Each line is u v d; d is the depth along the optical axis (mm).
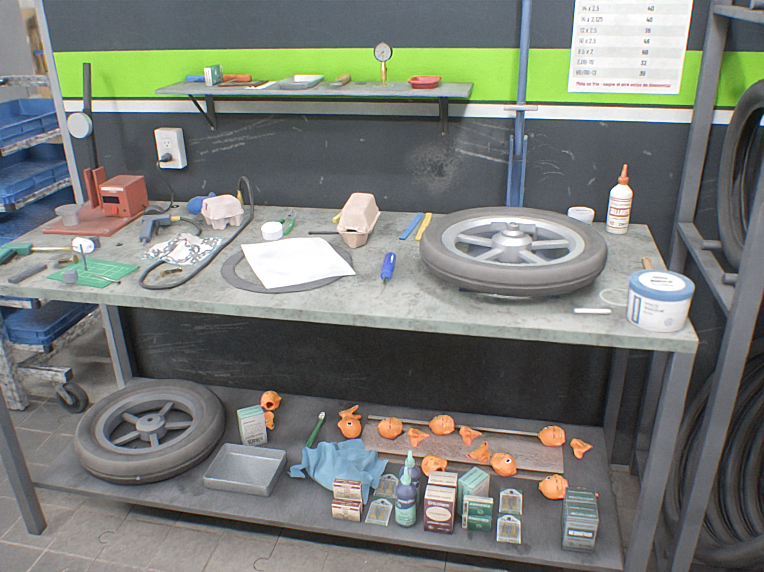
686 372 1287
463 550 1669
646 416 2039
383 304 1421
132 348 2403
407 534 1712
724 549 1537
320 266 1611
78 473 1948
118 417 2116
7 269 1643
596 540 1675
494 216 1636
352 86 1743
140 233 1788
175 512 2043
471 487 1703
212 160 2028
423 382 2217
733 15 1376
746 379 1935
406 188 1937
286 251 1703
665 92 1675
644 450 2094
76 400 2493
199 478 1922
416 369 2200
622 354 1966
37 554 1892
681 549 1526
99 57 1959
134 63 1944
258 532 1963
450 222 1592
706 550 1590
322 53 1819
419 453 2003
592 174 1807
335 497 1773
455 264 1365
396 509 1726
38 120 2283
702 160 1684
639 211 1823
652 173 1772
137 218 1972
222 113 1955
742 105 1440
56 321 2456
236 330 2286
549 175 1833
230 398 2288
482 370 2149
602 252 1397
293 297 1462
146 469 1864
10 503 2084
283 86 1723
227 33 1850
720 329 1919
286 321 2226
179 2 1839
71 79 2009
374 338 2182
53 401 2600
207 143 2007
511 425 2117
